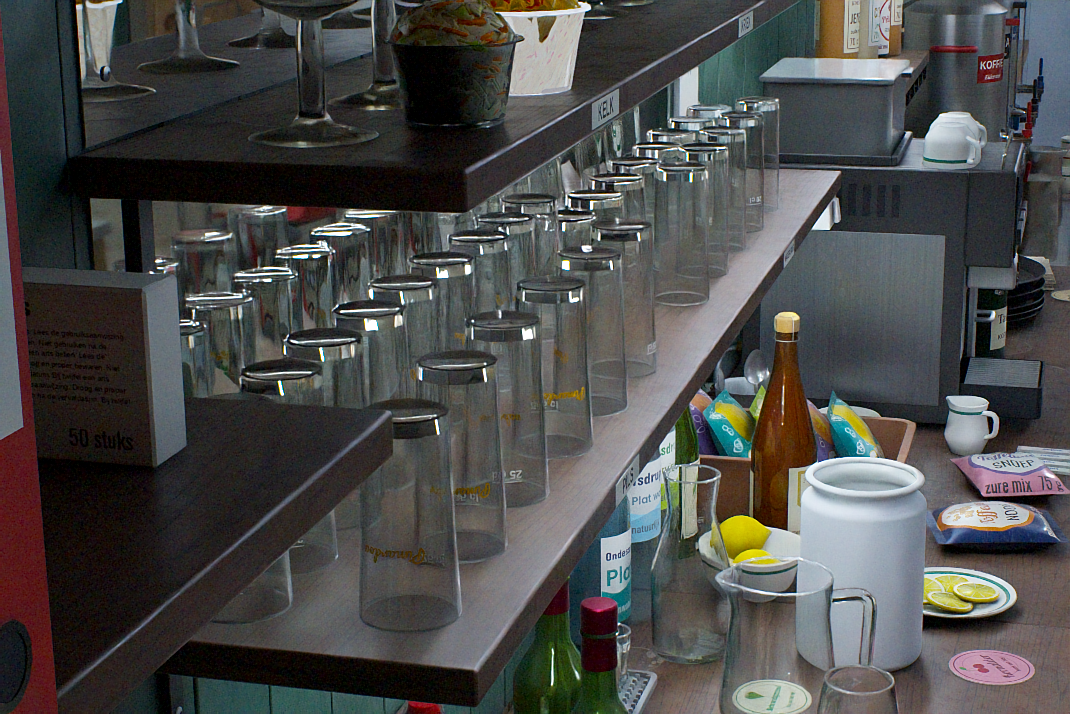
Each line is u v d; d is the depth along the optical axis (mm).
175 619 781
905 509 2219
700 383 1849
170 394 938
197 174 1156
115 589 785
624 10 1987
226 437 975
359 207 1135
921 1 4449
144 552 824
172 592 782
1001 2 4754
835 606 2242
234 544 834
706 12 1957
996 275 3104
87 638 738
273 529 872
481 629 1251
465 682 1195
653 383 1783
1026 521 2629
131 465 932
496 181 1171
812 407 2802
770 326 3158
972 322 3271
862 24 3703
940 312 3080
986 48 4375
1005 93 4835
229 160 1154
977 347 3443
